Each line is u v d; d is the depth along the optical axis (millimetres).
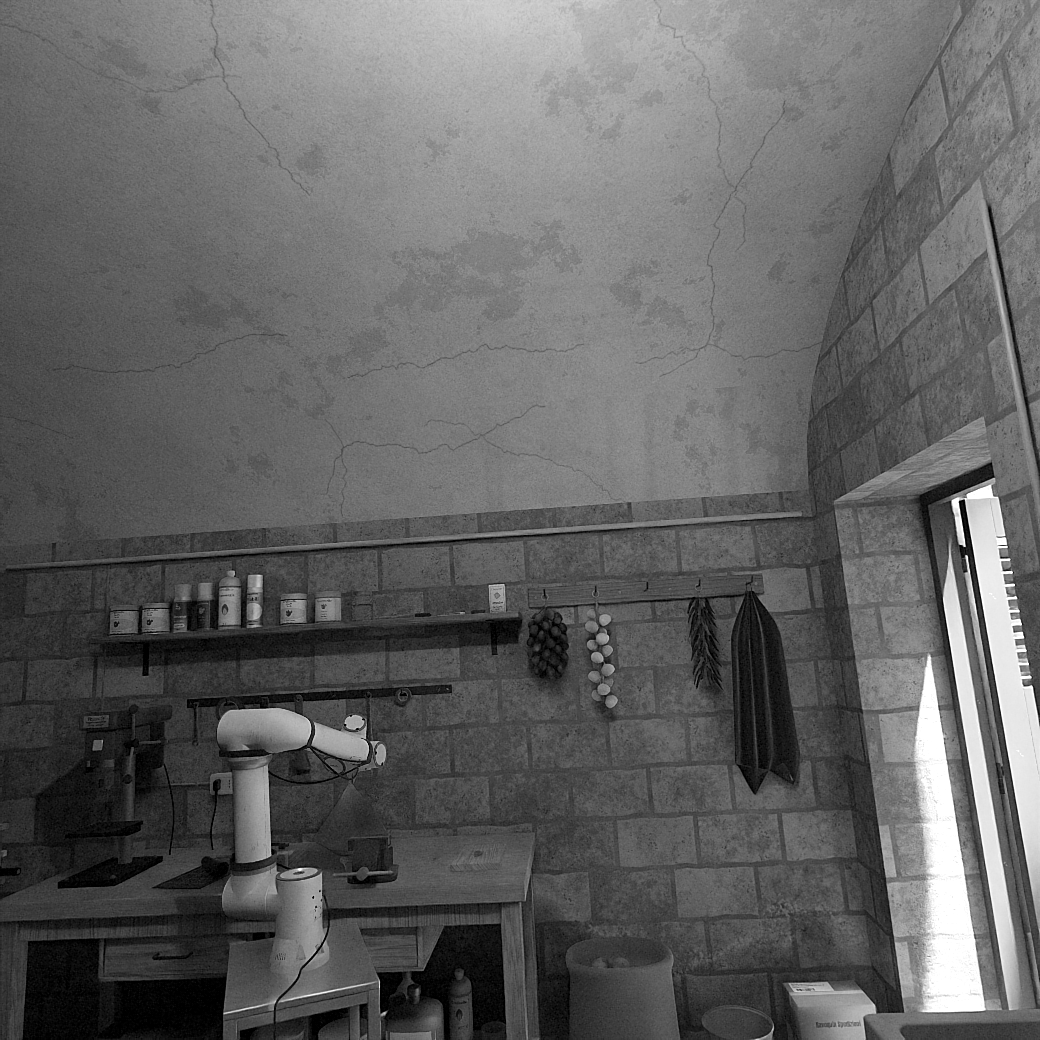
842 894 2693
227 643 3020
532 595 2945
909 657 2585
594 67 1815
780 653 2771
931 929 2429
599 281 2484
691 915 2716
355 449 3006
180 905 2253
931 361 1936
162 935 2275
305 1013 1654
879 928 2550
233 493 3091
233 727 1930
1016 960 2365
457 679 2929
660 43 1762
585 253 2389
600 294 2530
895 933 2434
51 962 2847
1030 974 2386
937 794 2500
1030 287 1520
